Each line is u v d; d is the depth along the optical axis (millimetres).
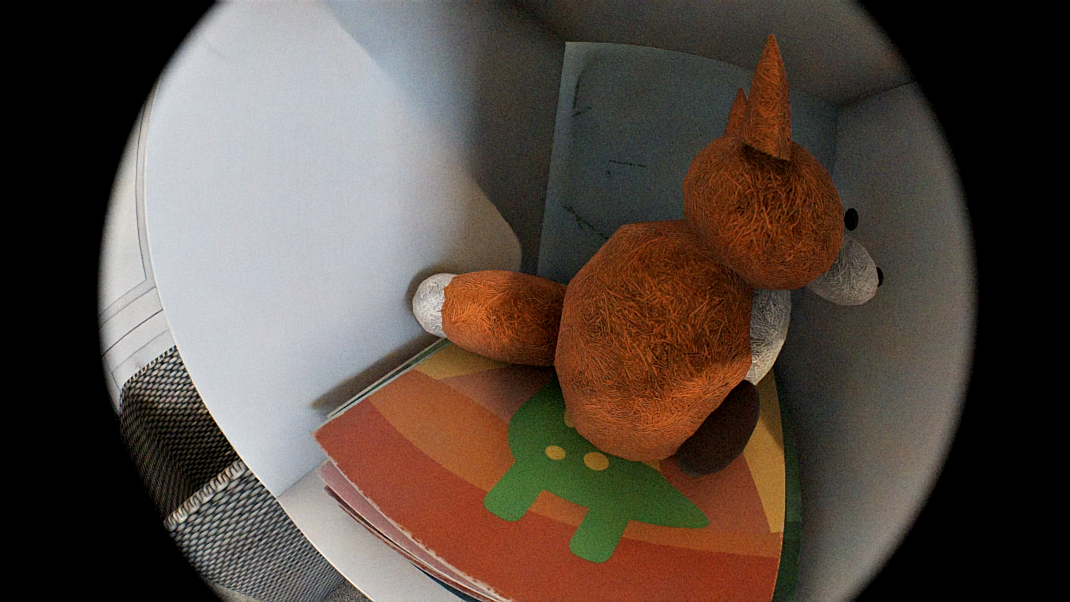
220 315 86
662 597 70
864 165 138
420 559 93
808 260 72
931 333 55
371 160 146
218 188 71
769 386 195
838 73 107
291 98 86
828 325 195
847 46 64
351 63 104
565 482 125
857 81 94
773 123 58
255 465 105
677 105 287
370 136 139
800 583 68
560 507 113
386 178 161
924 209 62
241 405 99
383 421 141
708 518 104
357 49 102
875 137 109
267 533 139
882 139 99
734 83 243
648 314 105
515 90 240
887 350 100
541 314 167
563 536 100
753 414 100
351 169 137
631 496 119
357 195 147
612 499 118
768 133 61
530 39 225
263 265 105
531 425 156
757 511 101
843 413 132
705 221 97
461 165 218
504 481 123
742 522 97
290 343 129
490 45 187
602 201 372
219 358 86
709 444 106
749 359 102
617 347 109
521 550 93
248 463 100
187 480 149
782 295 97
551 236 420
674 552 90
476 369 191
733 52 186
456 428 147
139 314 232
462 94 188
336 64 97
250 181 85
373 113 133
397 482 111
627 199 358
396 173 166
